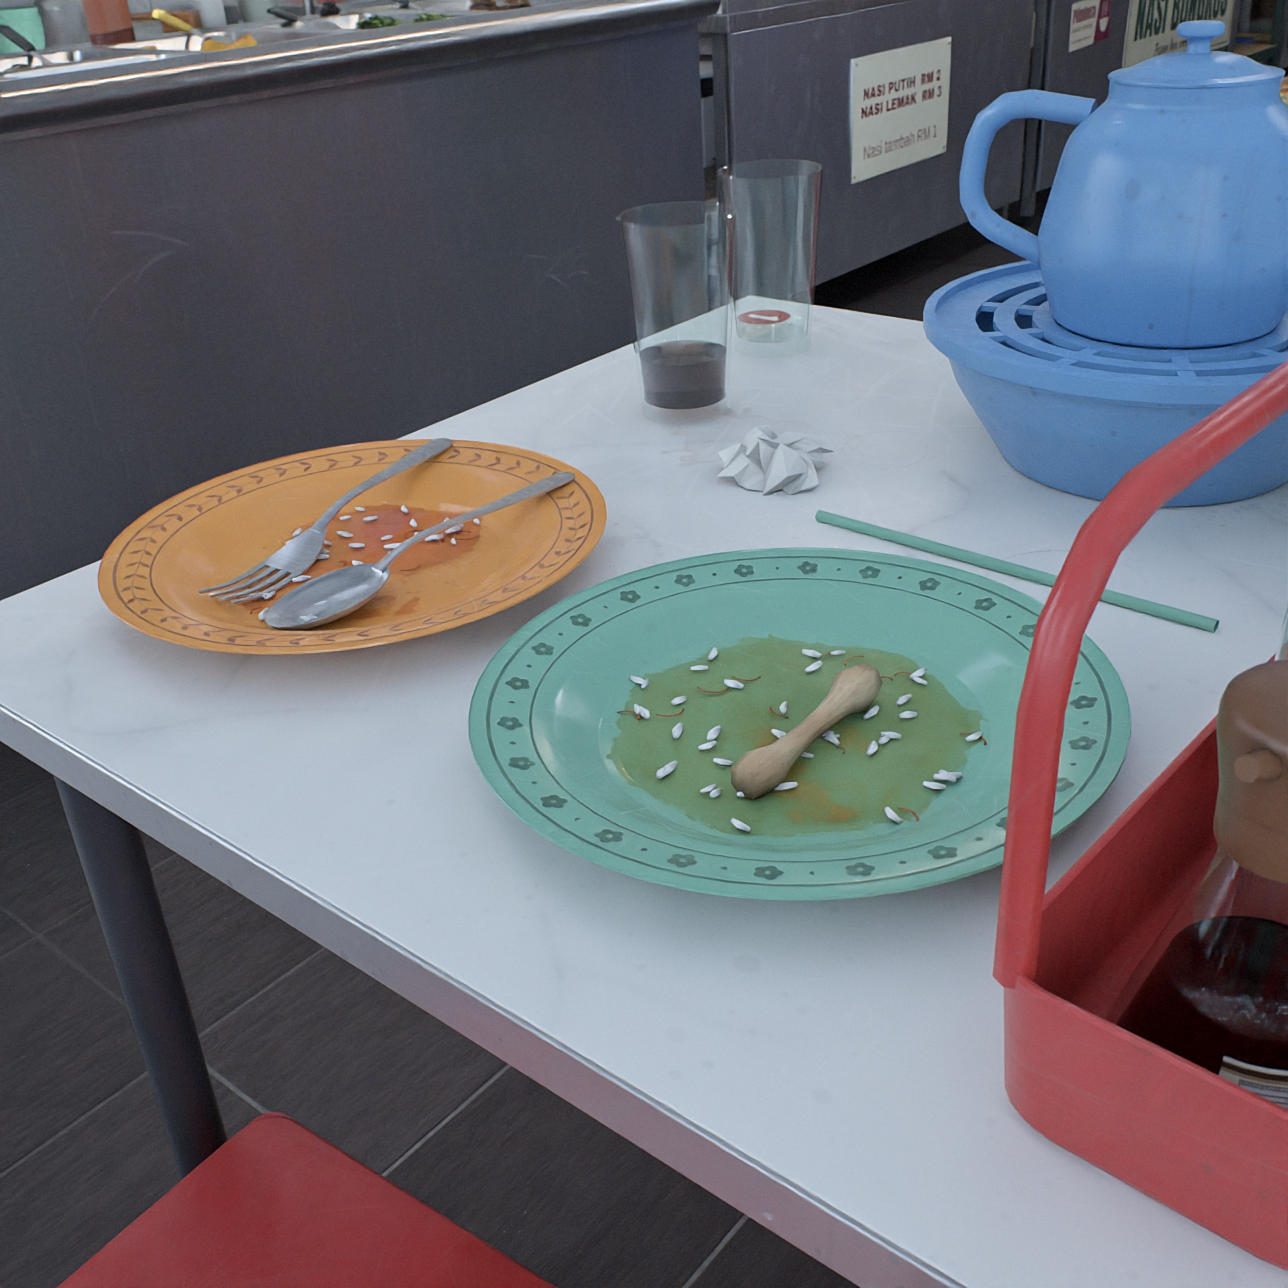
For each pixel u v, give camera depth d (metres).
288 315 2.218
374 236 2.309
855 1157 0.352
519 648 0.557
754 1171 0.353
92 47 2.420
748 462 0.746
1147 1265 0.320
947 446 0.784
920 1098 0.368
